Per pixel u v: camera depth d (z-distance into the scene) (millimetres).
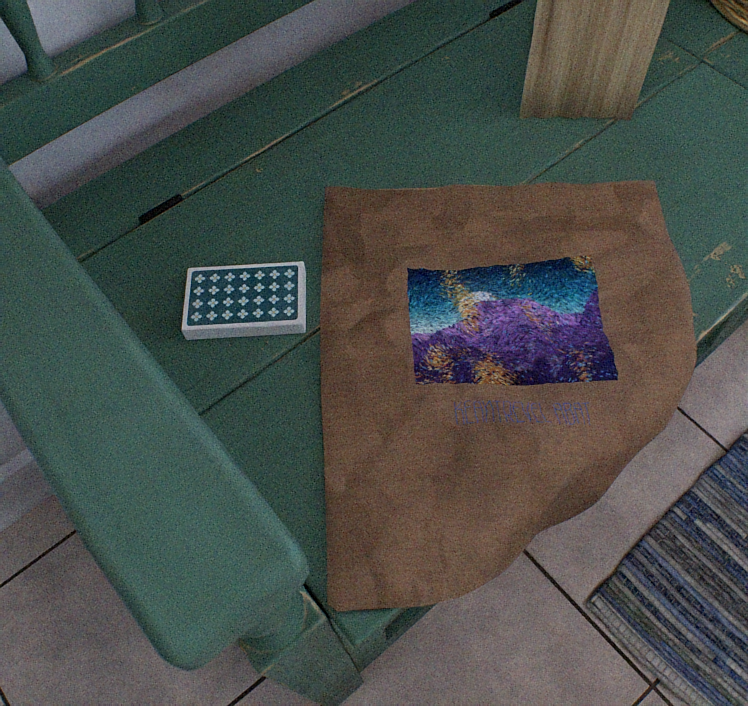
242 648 404
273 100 642
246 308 512
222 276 527
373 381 485
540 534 882
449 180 586
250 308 512
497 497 446
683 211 562
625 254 520
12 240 294
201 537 223
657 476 914
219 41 588
